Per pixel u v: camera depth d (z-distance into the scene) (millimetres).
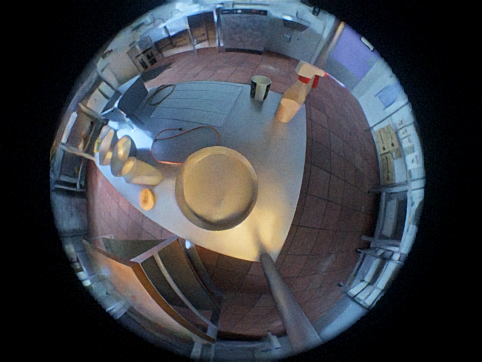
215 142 364
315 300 376
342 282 383
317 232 534
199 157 338
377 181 580
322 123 671
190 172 347
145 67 977
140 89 353
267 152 358
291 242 531
